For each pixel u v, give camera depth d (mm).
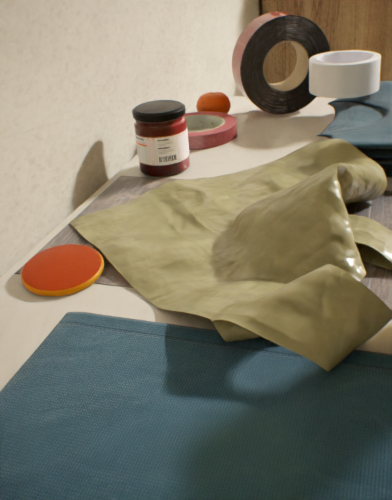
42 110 599
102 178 736
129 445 346
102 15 700
